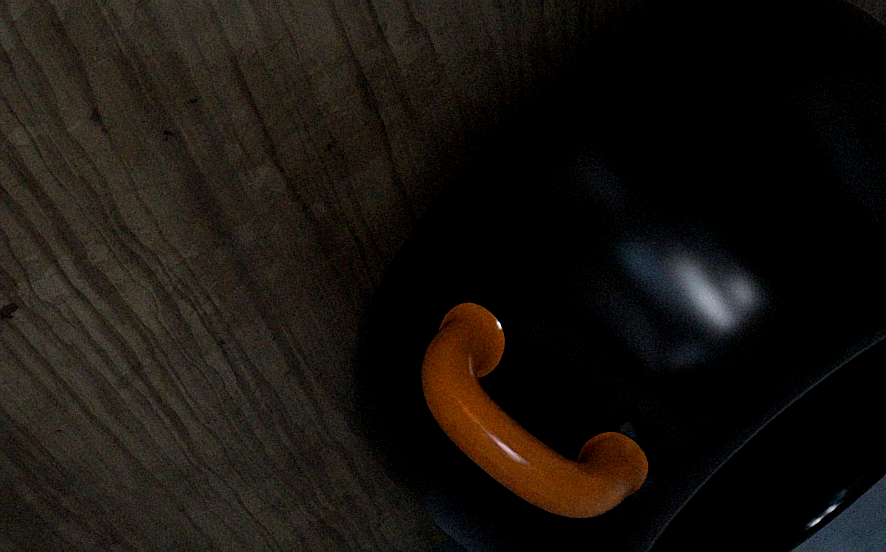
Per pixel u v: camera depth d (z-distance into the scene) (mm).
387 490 380
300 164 266
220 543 350
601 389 272
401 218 296
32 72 216
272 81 246
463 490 294
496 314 275
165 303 273
